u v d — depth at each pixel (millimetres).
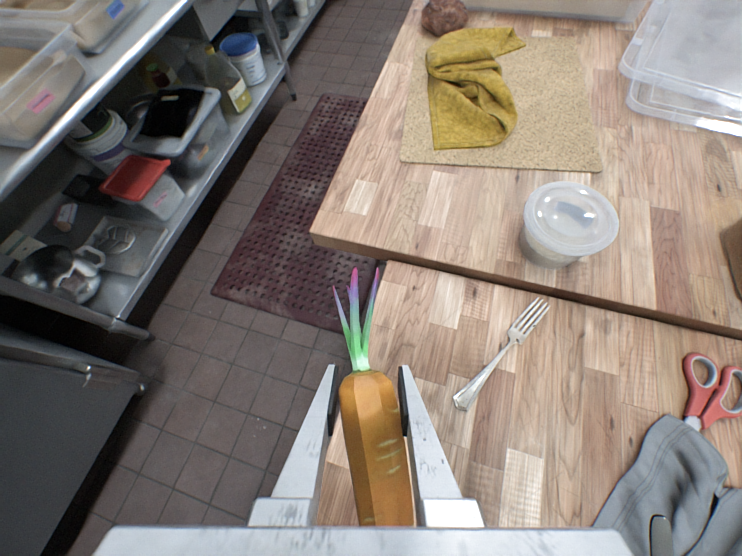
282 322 1448
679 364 436
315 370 1343
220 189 1832
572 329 467
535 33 754
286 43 2167
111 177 1326
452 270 523
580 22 760
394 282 521
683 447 378
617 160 571
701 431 400
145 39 1058
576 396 428
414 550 77
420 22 810
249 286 1526
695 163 556
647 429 405
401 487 146
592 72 679
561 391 432
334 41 2398
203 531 80
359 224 552
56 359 940
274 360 1375
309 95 2144
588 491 382
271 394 1314
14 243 1254
